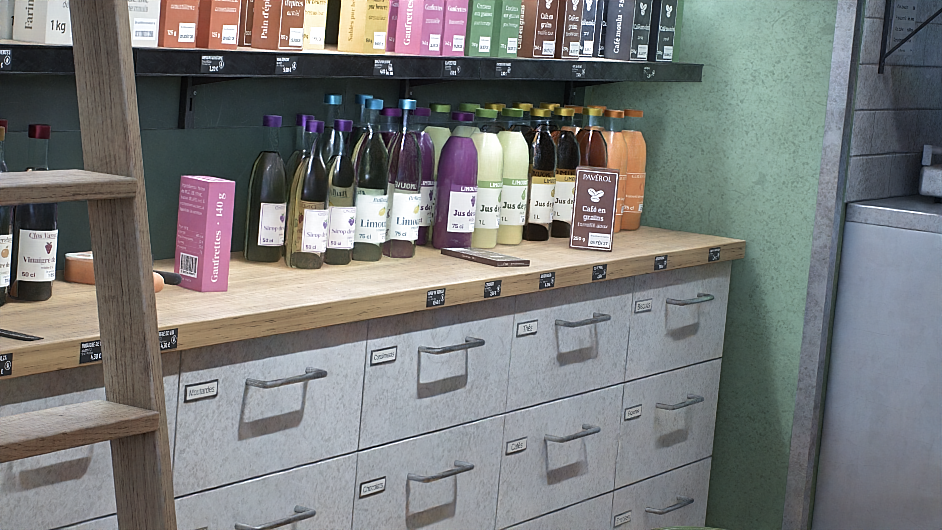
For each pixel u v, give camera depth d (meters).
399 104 4.045
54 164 3.500
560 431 4.293
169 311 3.236
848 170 4.900
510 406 4.097
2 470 2.882
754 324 4.966
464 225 4.228
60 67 3.050
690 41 4.996
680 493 4.850
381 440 3.708
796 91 4.883
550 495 4.293
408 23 3.913
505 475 4.117
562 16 4.367
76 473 3.016
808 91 4.870
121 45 2.568
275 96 4.003
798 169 4.892
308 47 3.723
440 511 3.919
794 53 4.880
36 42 3.064
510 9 4.170
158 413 2.568
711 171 4.992
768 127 4.920
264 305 3.373
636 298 4.514
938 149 5.084
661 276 4.607
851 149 4.894
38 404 2.927
